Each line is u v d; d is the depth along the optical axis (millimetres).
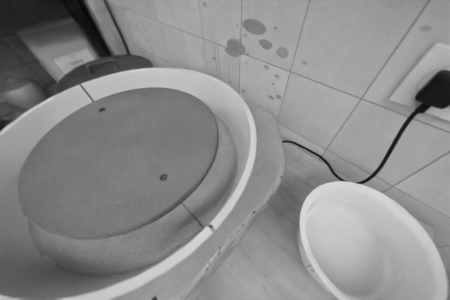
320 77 342
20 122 275
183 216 253
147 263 215
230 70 507
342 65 304
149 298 200
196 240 161
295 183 411
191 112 292
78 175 221
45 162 235
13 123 270
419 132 283
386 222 299
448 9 199
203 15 458
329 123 386
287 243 333
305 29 312
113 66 723
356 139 364
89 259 222
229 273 306
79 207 195
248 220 254
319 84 351
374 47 262
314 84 358
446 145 269
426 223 364
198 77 352
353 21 261
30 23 1036
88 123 282
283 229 349
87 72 701
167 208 192
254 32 383
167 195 201
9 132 263
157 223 248
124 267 214
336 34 285
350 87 315
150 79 376
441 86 216
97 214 189
